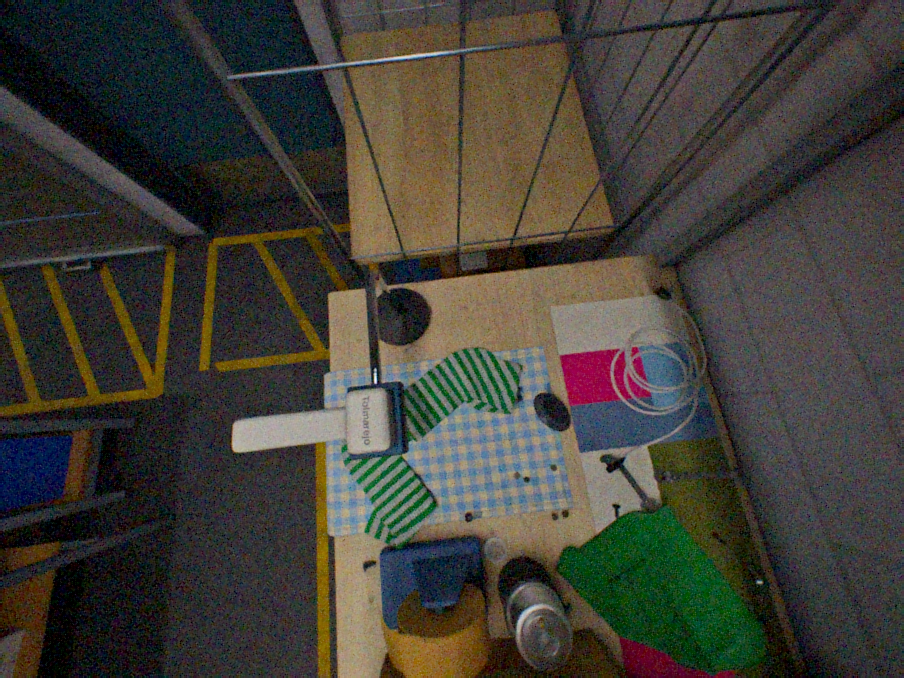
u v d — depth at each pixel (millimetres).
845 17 346
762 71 363
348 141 768
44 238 1486
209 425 1455
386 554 483
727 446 534
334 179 1623
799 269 413
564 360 574
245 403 1474
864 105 308
